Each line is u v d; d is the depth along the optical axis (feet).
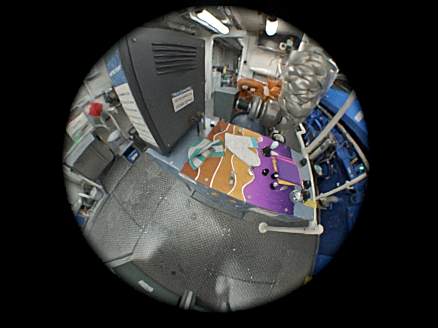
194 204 3.344
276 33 2.208
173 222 2.847
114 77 0.342
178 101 0.911
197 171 1.107
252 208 1.160
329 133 3.426
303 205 0.866
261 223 2.944
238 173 1.123
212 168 1.144
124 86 0.399
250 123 3.129
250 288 1.381
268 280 1.499
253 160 1.221
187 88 0.929
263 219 3.058
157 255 1.987
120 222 2.350
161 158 1.184
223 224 2.962
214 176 1.083
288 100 1.855
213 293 1.304
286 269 1.650
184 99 0.983
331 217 2.064
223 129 1.617
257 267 1.918
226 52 10.338
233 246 2.476
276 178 1.100
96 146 2.913
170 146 1.123
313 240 2.150
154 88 0.573
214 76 8.686
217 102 2.802
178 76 0.720
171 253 2.142
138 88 0.455
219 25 2.450
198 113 1.369
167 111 0.840
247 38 3.516
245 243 2.533
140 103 0.536
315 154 4.008
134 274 1.076
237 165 1.191
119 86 0.410
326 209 2.578
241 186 1.025
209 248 2.412
